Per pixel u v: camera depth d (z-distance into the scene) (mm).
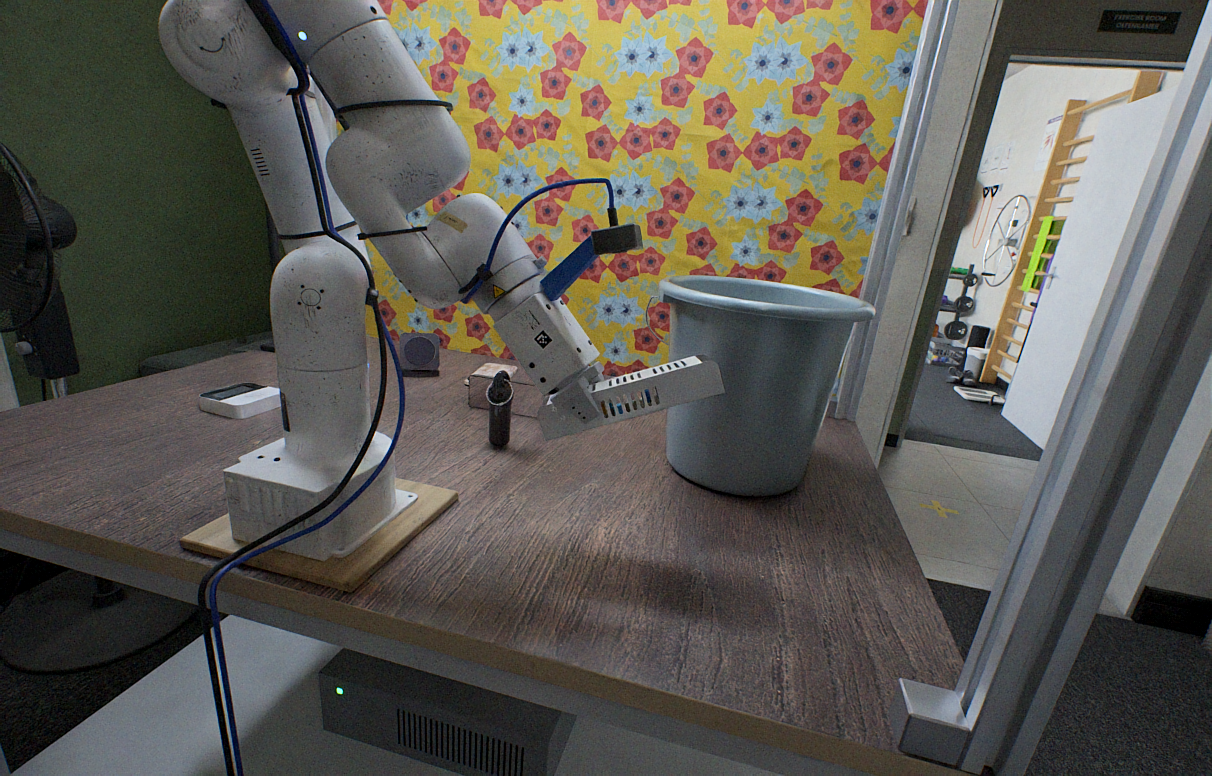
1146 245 306
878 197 1030
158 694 1019
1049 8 2534
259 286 2126
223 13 421
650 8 1030
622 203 1142
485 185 1198
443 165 504
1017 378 3937
